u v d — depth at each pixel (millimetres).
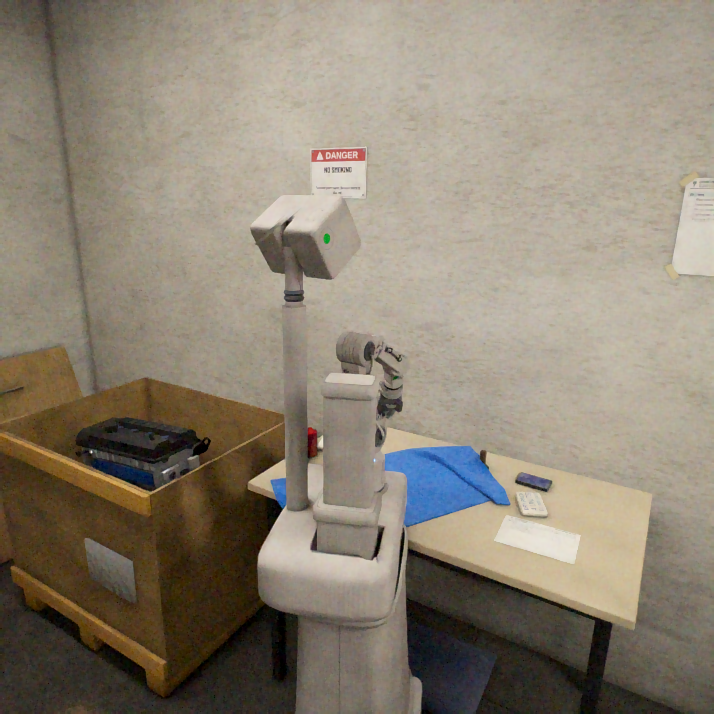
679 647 1782
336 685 1187
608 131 1543
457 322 1915
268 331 2381
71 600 2029
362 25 1839
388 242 1980
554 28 1551
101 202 2756
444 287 1909
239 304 2432
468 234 1821
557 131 1610
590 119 1559
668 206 1511
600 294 1654
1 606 2239
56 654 2011
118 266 2806
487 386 1914
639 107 1492
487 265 1812
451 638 2069
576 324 1710
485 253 1806
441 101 1763
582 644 1959
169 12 2248
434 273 1916
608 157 1558
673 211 1508
